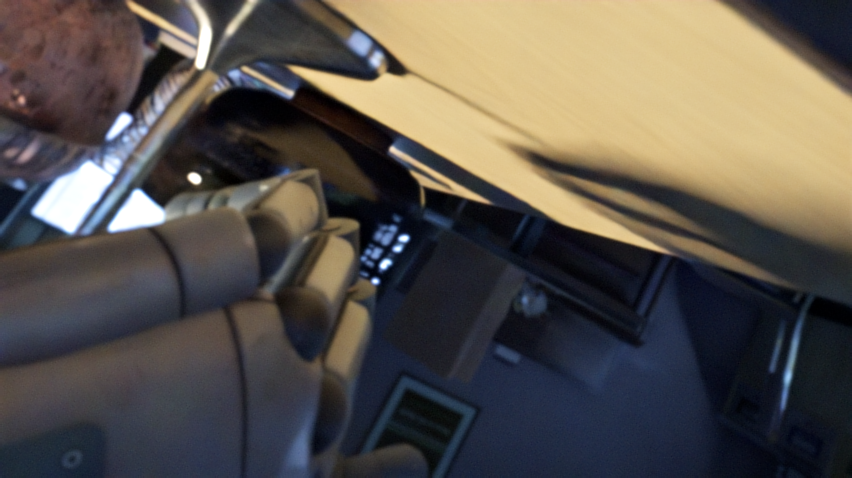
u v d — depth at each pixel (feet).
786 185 0.393
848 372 15.361
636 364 17.185
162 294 0.488
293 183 0.642
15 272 0.455
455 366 7.578
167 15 1.310
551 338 15.419
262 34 0.581
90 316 0.463
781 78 0.274
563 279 14.850
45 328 0.449
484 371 15.831
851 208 0.374
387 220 1.165
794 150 0.338
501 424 15.820
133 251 0.490
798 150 0.335
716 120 0.354
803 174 0.363
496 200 1.412
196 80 0.601
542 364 15.227
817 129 0.302
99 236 0.494
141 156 0.579
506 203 1.362
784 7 0.244
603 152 0.545
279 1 0.542
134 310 0.478
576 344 15.609
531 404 16.124
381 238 1.164
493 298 7.877
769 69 0.272
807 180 0.368
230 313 0.519
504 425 15.842
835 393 15.329
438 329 7.726
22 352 0.442
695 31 0.274
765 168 0.384
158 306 0.487
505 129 0.662
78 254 0.476
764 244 0.558
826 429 15.032
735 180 0.435
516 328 15.178
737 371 18.176
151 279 0.486
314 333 0.554
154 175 1.113
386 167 1.182
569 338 15.568
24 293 0.449
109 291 0.471
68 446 0.437
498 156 0.844
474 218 15.212
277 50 0.600
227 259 0.514
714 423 17.750
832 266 0.512
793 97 0.285
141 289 0.481
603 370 15.775
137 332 0.482
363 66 0.608
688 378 17.645
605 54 0.347
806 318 17.144
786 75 0.270
